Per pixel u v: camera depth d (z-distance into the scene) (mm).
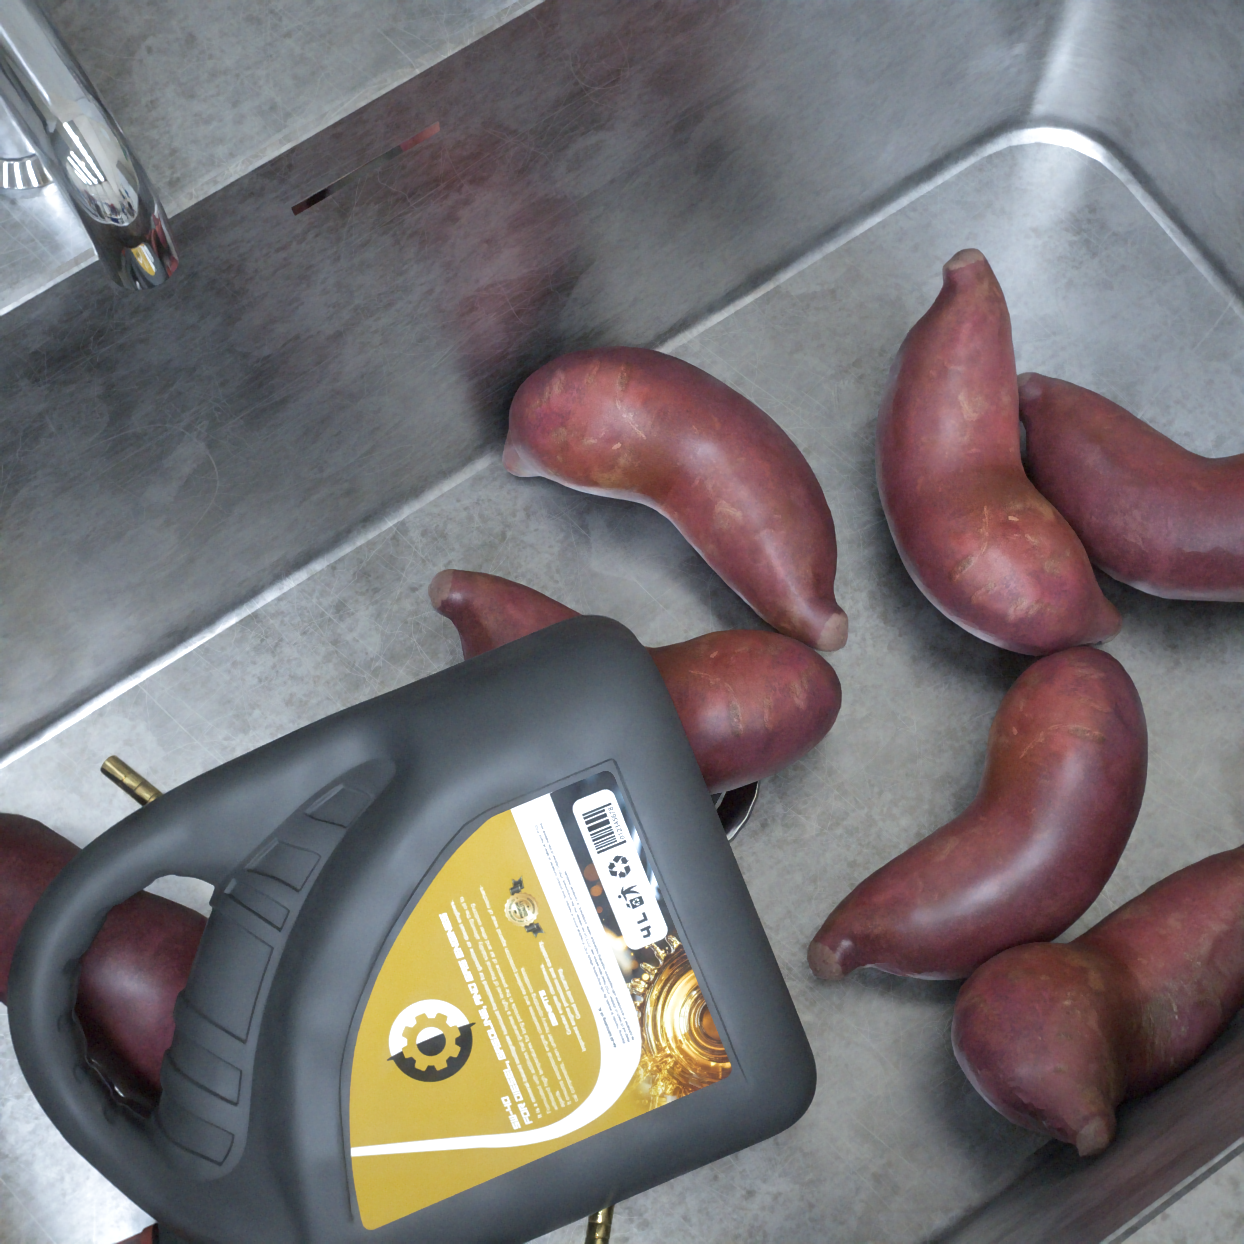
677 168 832
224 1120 727
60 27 681
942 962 818
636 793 702
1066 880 810
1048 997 761
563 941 704
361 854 701
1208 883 819
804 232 951
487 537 925
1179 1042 796
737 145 846
